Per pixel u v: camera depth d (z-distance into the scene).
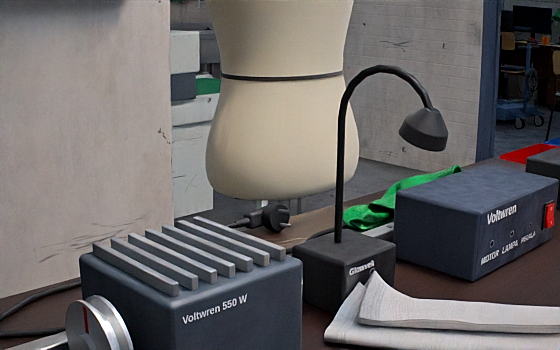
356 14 5.027
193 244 0.569
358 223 0.946
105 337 0.480
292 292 0.550
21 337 0.639
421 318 0.681
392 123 4.980
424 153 4.826
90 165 1.014
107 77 1.004
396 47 4.830
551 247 0.895
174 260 0.531
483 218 0.767
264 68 1.275
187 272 0.498
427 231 0.816
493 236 0.793
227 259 0.540
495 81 4.430
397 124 4.949
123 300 0.511
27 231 0.960
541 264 0.836
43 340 0.564
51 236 0.989
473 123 4.497
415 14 4.661
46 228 0.981
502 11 8.165
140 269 0.504
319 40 1.308
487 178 0.903
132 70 1.031
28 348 0.549
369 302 0.693
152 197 1.104
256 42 1.258
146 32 1.034
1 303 0.710
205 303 0.488
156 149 1.091
